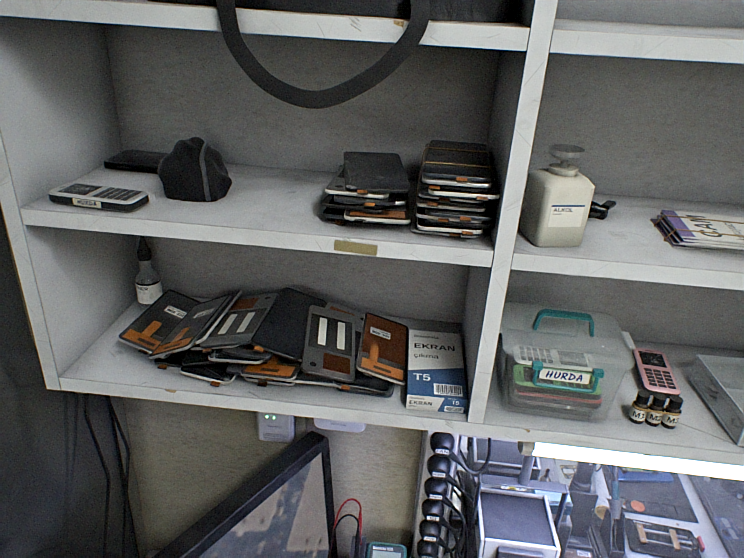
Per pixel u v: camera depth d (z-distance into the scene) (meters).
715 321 0.868
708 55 0.506
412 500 1.104
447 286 0.889
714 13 0.693
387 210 0.648
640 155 0.773
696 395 0.781
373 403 0.731
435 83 0.760
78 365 0.770
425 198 0.623
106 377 0.750
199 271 0.924
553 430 0.703
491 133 0.742
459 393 0.722
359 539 1.006
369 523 1.143
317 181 0.785
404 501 1.107
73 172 0.736
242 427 1.068
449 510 1.088
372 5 0.539
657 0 0.693
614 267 0.600
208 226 0.629
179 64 0.785
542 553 0.890
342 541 1.174
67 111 0.713
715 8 0.691
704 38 0.500
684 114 0.746
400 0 0.536
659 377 0.789
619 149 0.773
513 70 0.593
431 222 0.621
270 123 0.807
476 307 0.724
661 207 0.760
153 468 1.139
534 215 0.619
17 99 0.626
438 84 0.761
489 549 0.904
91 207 0.654
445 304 0.903
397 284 0.897
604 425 0.716
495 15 0.550
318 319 0.810
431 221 0.621
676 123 0.751
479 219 0.611
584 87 0.744
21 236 0.658
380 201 0.630
